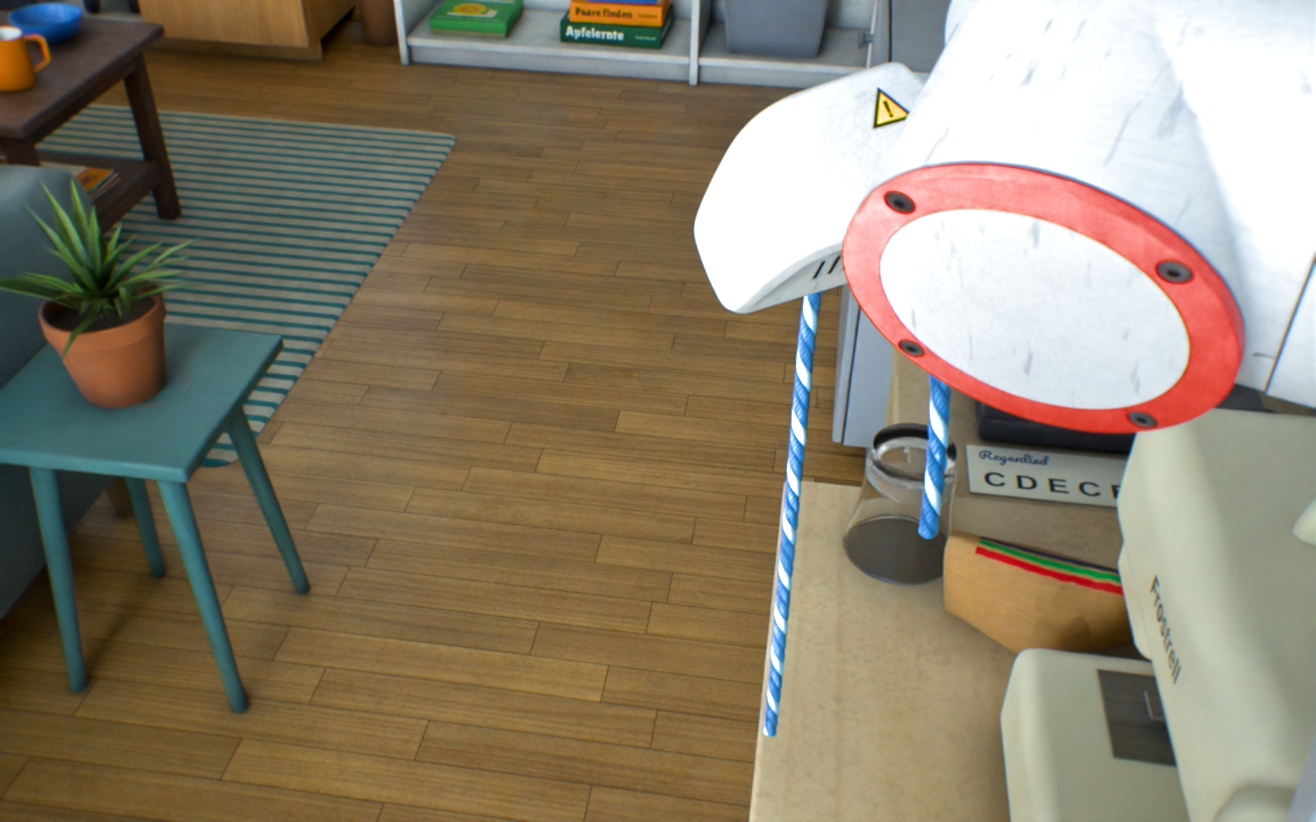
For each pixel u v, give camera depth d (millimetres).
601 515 2105
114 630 1888
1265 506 566
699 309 2641
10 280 1486
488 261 2801
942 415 518
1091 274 229
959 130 232
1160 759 693
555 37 3718
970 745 795
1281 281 222
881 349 2043
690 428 2303
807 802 759
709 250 440
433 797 1648
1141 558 604
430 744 1718
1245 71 221
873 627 877
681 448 2255
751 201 405
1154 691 732
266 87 3595
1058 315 244
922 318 269
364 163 3188
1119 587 810
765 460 2228
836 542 948
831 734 801
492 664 1835
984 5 256
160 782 1668
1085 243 223
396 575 1985
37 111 2343
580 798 1648
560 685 1804
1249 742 468
